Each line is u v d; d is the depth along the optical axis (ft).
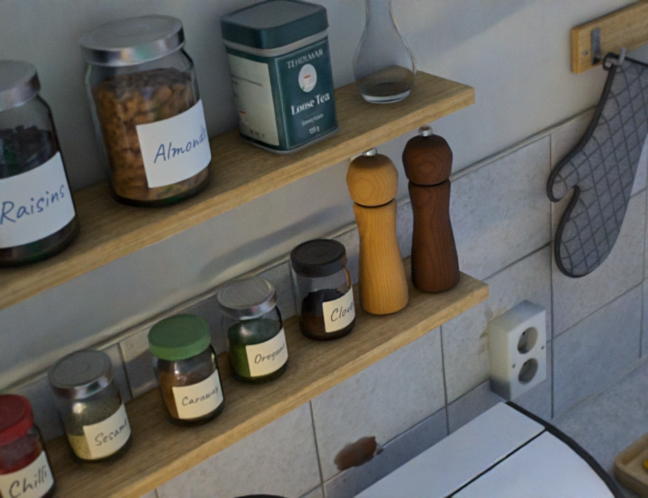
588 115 4.445
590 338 5.024
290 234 3.636
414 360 4.244
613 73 4.280
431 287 3.734
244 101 3.123
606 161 4.405
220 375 3.456
